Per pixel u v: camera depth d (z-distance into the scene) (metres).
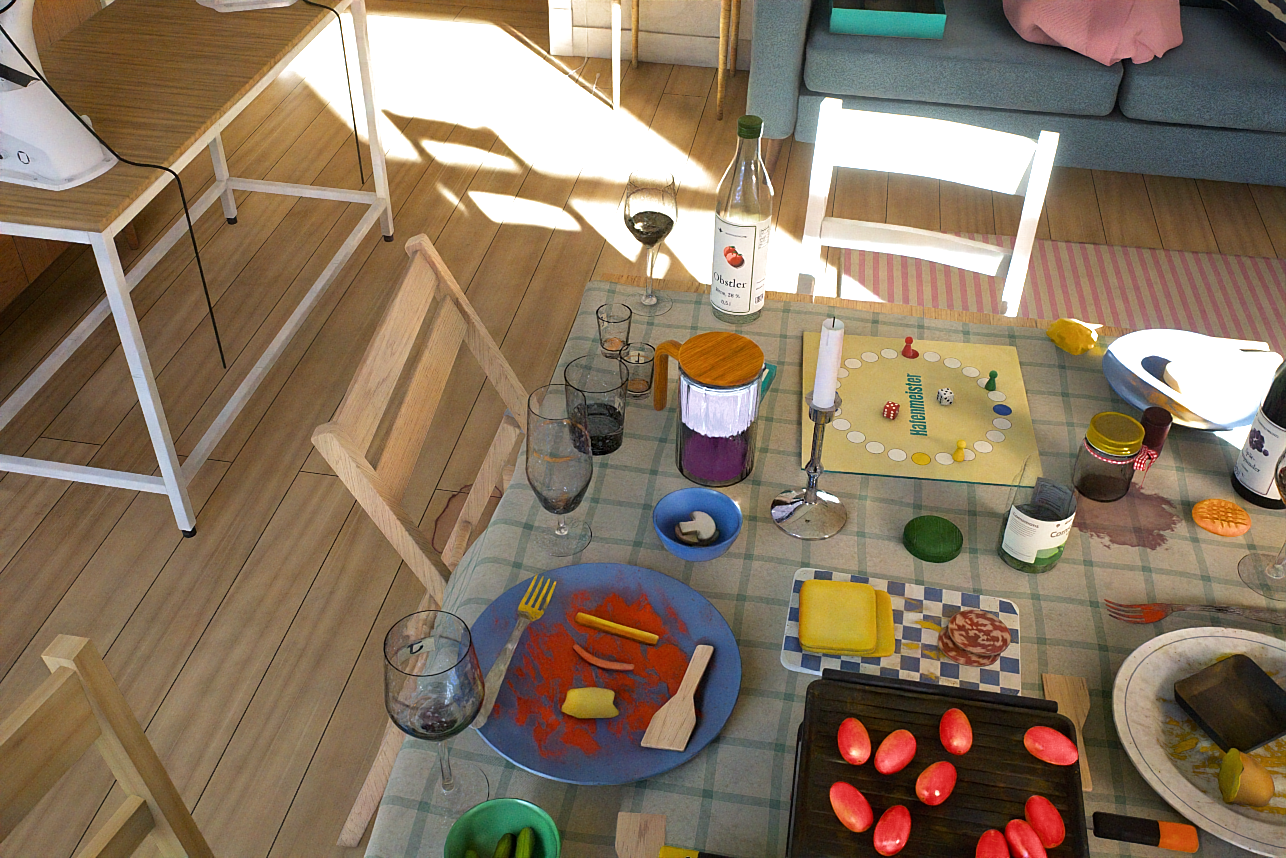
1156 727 1.148
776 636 1.246
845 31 3.226
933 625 1.253
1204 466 1.456
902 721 1.049
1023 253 1.998
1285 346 2.943
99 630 2.225
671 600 1.260
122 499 2.491
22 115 2.036
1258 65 3.125
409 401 1.556
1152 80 3.105
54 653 1.101
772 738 1.150
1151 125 3.198
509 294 3.083
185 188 3.478
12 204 2.015
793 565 1.323
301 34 2.586
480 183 3.521
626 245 3.270
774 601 1.282
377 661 2.178
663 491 1.411
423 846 1.057
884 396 1.545
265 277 3.129
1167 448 1.481
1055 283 3.143
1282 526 1.378
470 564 1.408
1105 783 1.117
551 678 1.191
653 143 3.726
